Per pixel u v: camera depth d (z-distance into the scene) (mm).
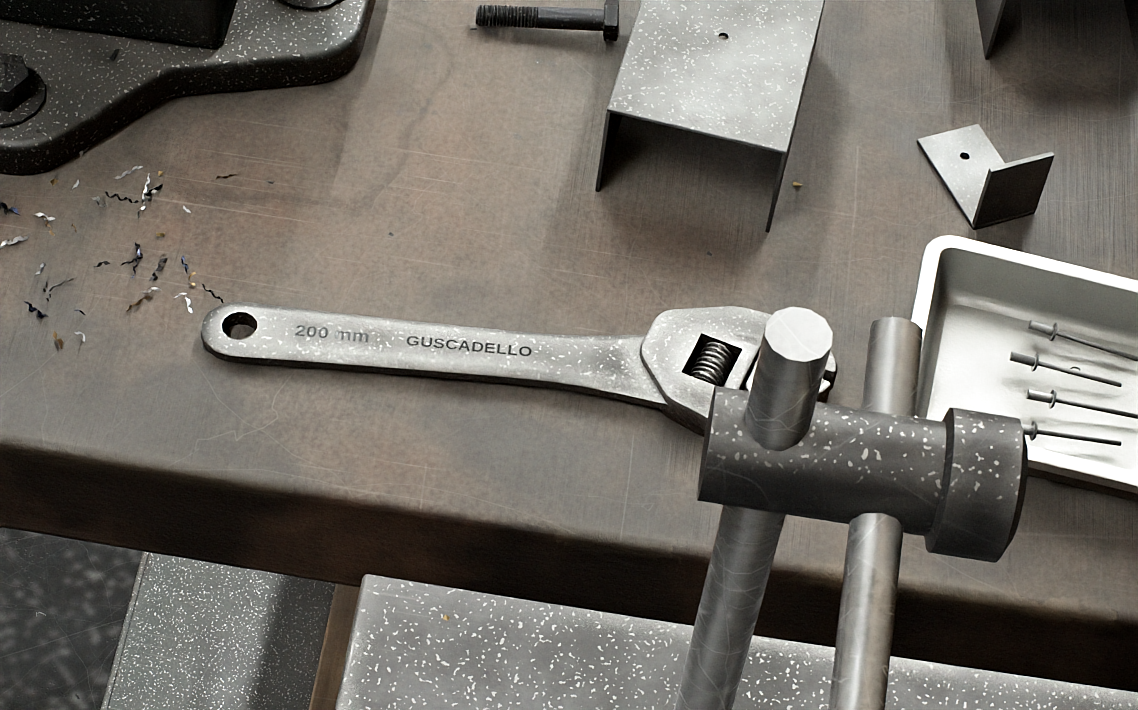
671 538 770
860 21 916
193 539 797
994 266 827
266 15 870
